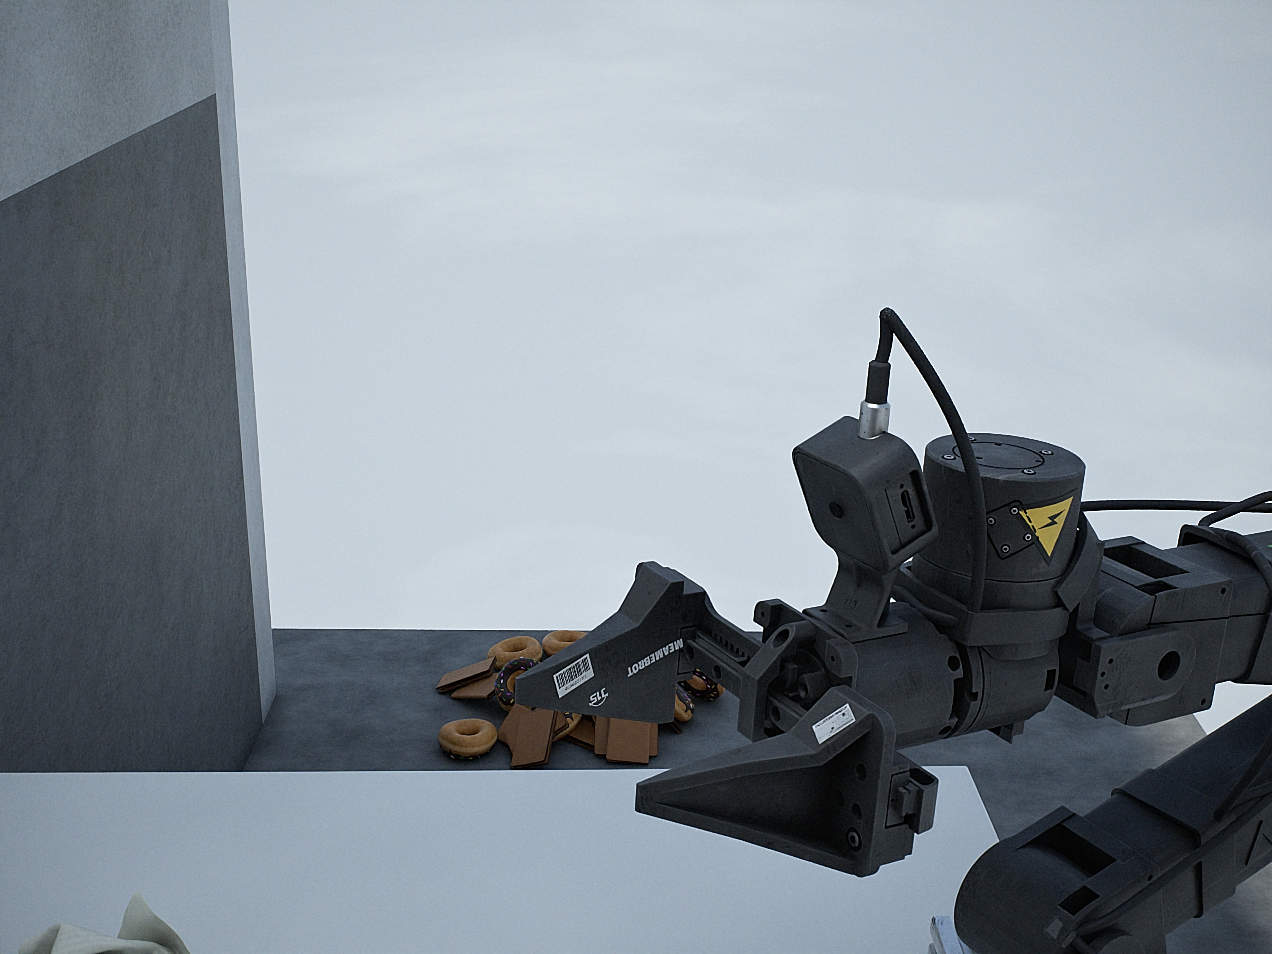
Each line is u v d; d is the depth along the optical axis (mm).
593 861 1060
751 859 1063
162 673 2278
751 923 997
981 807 1124
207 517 2520
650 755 2798
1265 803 750
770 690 630
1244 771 781
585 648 642
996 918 743
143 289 2179
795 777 576
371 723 2914
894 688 625
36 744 1790
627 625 655
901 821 568
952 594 648
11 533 1715
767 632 655
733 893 1027
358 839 1082
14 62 1711
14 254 1718
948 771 1170
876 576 624
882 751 553
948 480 640
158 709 2259
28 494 1764
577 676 640
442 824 1101
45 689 1818
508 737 2819
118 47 2060
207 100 2499
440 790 1142
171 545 2321
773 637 628
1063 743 2857
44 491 1813
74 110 1899
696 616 670
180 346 2362
